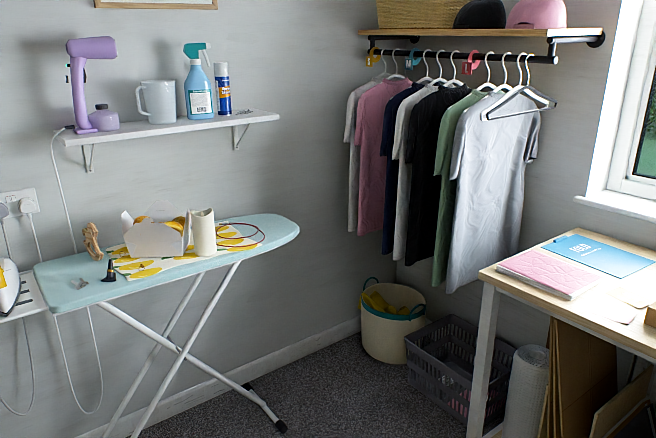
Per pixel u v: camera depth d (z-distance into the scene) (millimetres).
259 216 2041
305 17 2050
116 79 1688
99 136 1520
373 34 2109
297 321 2507
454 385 2096
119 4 1611
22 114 1554
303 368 2498
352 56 2247
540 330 2161
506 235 2039
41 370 1813
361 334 2662
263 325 2382
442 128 1713
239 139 1981
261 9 1926
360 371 2472
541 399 1650
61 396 1886
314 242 2426
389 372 2462
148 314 2005
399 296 2717
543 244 1752
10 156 1567
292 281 2412
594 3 1697
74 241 1705
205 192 2003
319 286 2530
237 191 2090
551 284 1443
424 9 1928
